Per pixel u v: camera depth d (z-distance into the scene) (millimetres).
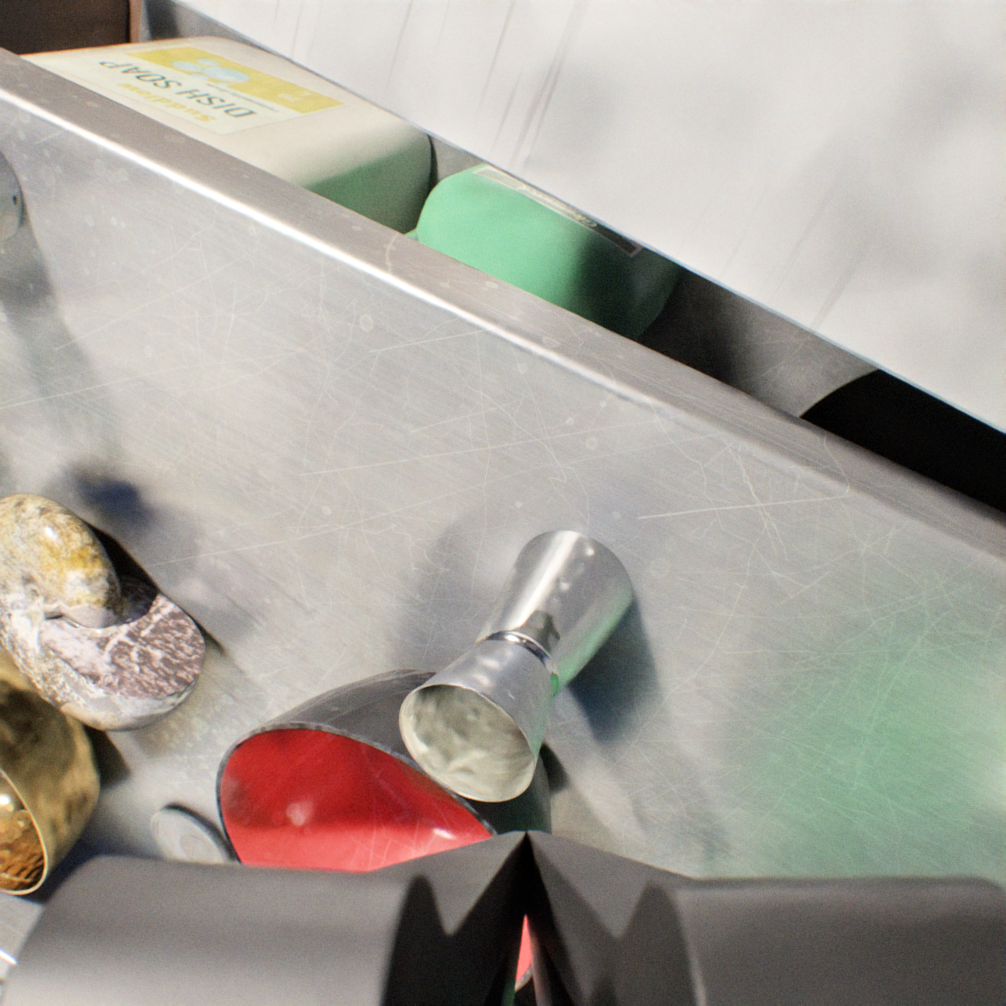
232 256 344
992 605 288
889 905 52
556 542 335
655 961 55
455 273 336
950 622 296
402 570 383
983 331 237
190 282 358
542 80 252
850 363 820
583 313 683
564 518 338
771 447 299
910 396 778
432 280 326
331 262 328
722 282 258
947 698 309
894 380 756
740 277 255
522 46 250
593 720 378
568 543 333
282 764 399
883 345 248
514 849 106
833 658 319
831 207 238
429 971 59
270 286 343
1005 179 220
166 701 417
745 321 841
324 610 413
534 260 675
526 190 727
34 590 438
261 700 462
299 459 377
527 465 334
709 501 311
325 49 273
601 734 380
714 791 369
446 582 376
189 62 814
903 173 228
